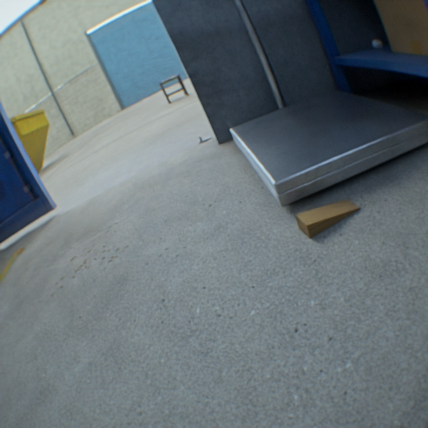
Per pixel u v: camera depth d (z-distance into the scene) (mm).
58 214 1388
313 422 238
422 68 485
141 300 540
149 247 697
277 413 266
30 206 1329
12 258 1160
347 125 632
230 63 991
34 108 9165
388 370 245
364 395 236
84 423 324
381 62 650
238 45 956
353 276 385
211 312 448
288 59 996
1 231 1373
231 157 974
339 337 317
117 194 1168
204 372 356
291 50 977
